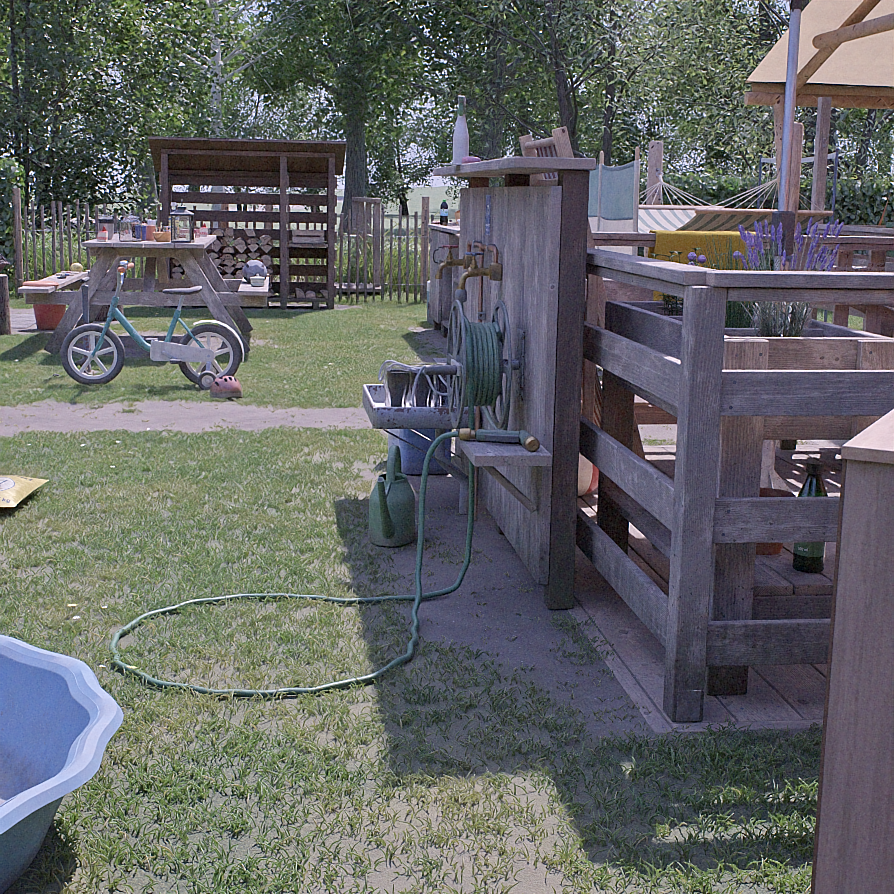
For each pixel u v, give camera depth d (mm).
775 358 2924
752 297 2710
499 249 4200
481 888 2130
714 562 2960
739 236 5807
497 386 3725
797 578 3075
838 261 5989
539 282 3570
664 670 3170
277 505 4744
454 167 4477
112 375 7542
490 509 4392
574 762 2607
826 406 2795
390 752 2669
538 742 2706
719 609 2979
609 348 3456
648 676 3128
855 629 1686
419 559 3561
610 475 3450
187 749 2644
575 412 3528
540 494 3566
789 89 4774
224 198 12995
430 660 3203
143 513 4560
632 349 3235
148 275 9127
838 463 5744
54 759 2384
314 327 10988
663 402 3342
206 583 3755
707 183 14030
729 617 2985
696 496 2771
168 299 8994
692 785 2537
